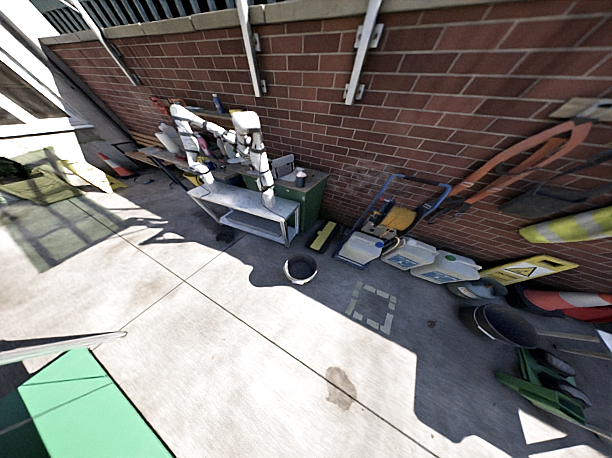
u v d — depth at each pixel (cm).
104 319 111.7
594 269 100.7
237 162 151.8
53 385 74.3
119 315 113.9
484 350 106.9
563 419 85.3
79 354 82.9
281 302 125.2
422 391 91.2
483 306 108.5
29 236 164.9
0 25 150.0
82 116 214.1
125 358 96.7
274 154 148.5
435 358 102.7
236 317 116.1
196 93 131.1
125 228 179.1
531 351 103.1
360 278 143.8
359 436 78.5
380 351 104.3
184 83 128.3
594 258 95.3
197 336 106.4
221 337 106.6
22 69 170.0
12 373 90.0
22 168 183.9
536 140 62.2
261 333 109.2
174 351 100.1
